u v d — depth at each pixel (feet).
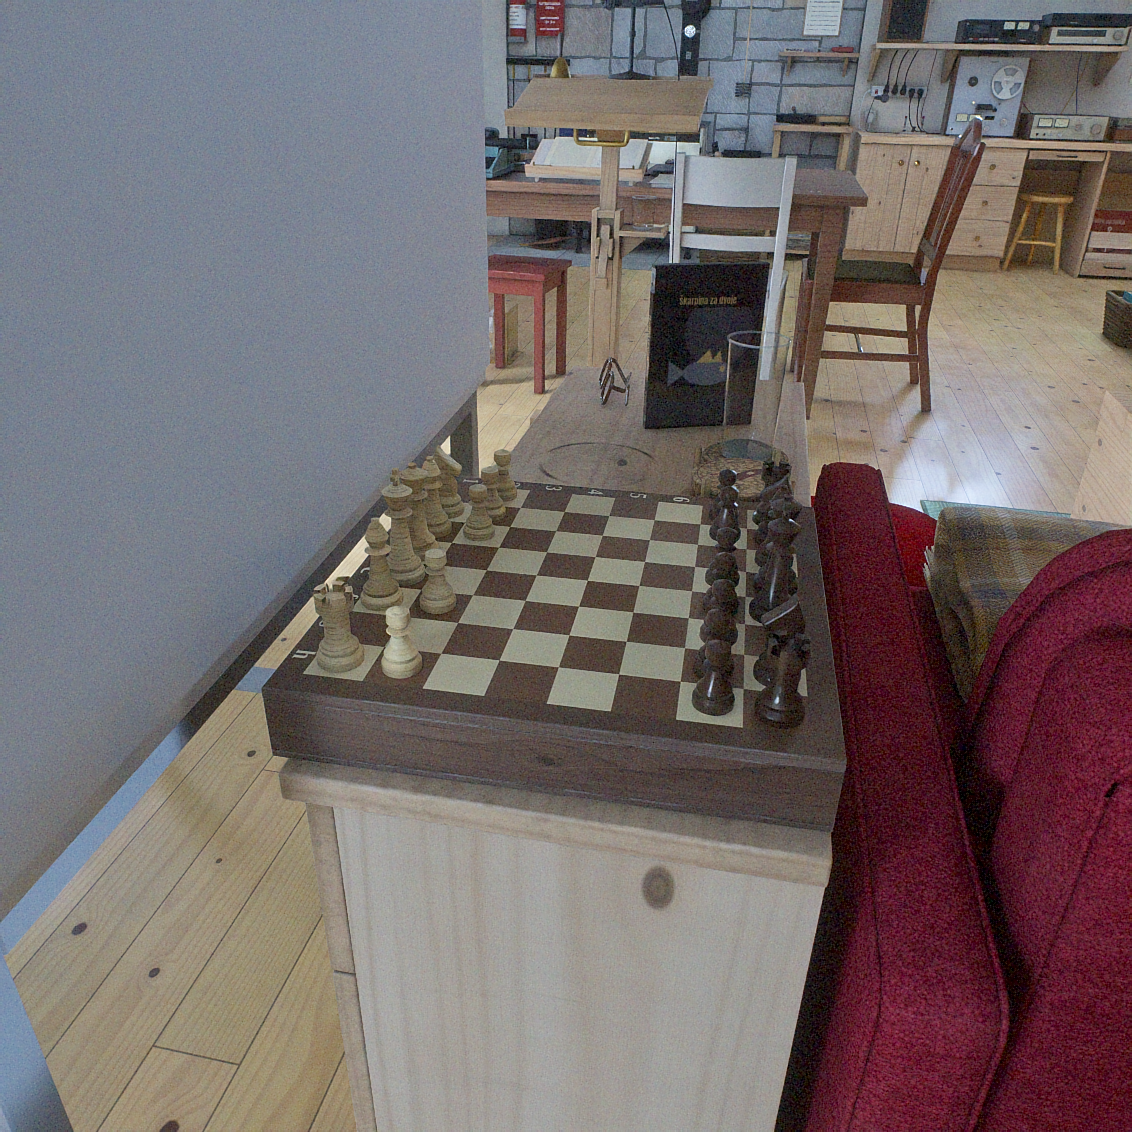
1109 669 1.837
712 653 1.711
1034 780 1.957
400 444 2.953
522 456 3.373
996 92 18.215
